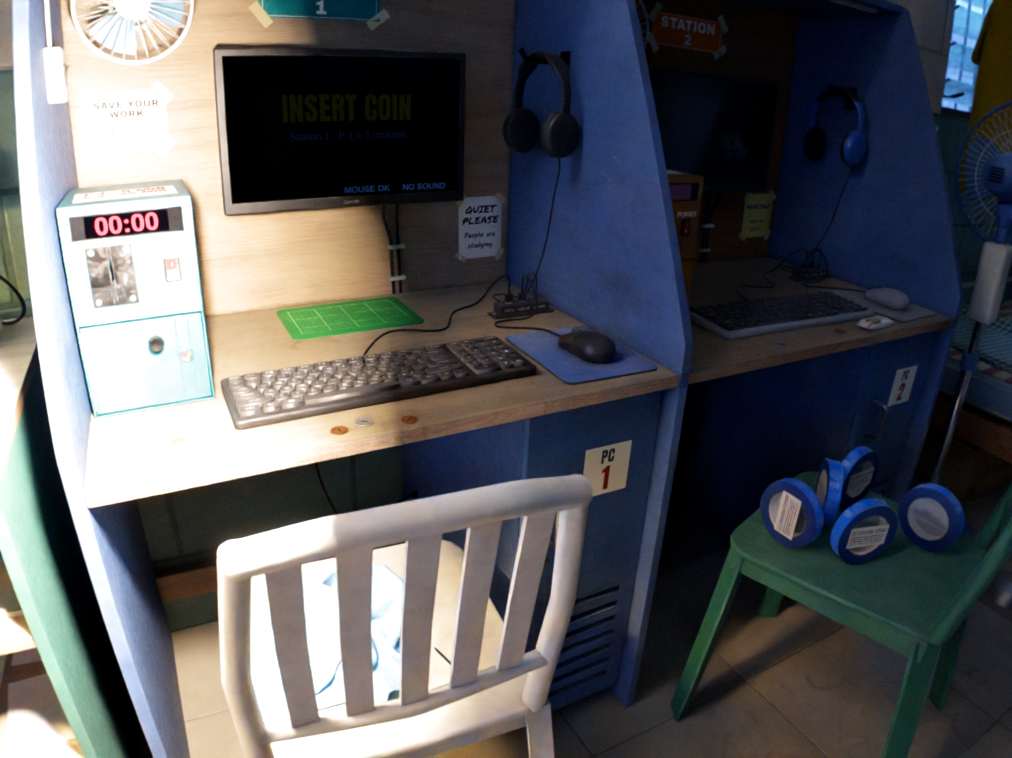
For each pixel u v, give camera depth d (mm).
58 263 754
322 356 1076
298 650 604
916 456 1566
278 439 823
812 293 1456
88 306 796
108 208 768
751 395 1706
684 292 1036
